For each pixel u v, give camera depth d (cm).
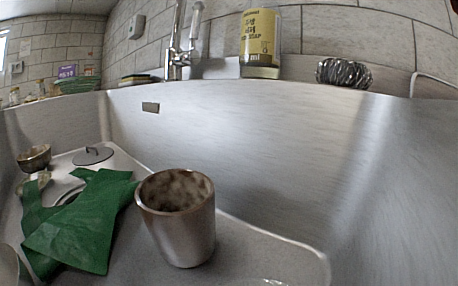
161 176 16.8
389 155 9.7
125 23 52.5
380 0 13.2
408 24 11.9
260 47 18.3
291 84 15.5
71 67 52.1
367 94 11.7
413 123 7.1
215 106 20.8
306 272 13.4
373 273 5.7
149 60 44.6
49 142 27.9
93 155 35.2
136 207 21.7
